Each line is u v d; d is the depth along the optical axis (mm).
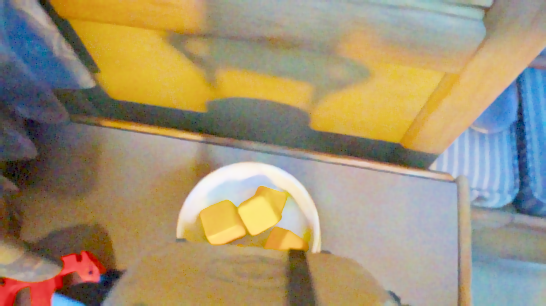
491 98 317
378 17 262
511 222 793
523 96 847
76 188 383
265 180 337
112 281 169
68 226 367
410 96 348
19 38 308
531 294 1112
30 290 343
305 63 330
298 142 473
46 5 303
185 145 403
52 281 329
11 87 302
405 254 362
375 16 262
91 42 353
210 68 360
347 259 173
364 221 374
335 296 119
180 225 297
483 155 770
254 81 368
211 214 307
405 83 332
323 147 474
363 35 277
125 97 441
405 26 263
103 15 304
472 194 765
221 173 317
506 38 255
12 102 334
